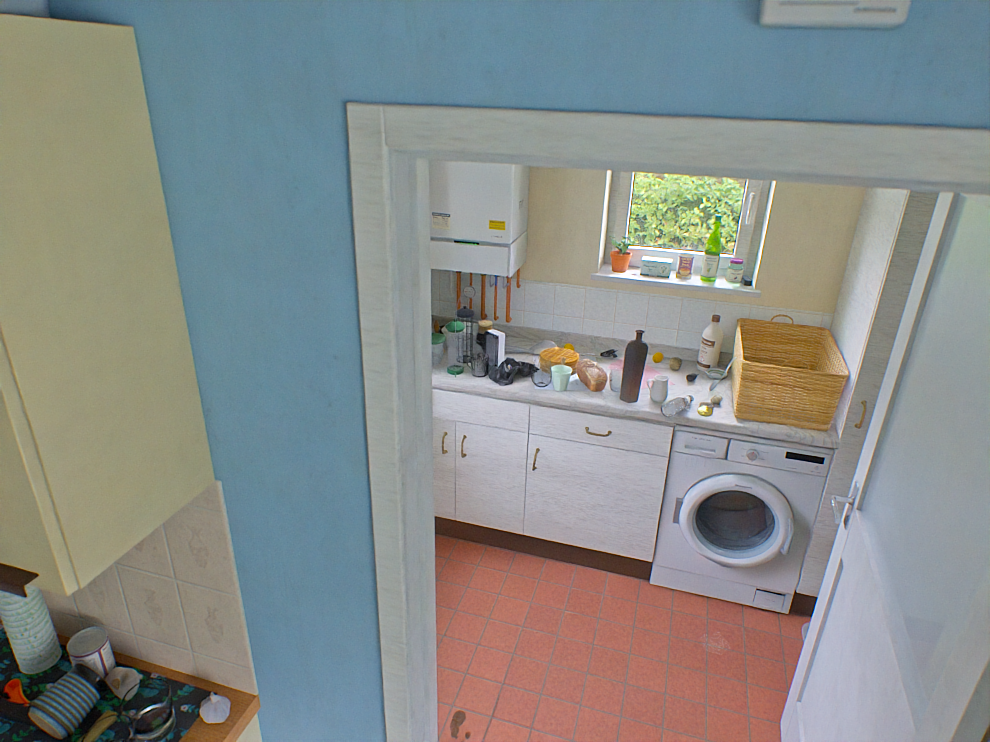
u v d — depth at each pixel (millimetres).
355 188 863
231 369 1066
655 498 2809
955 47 636
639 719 2390
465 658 2619
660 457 2725
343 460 1073
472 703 2433
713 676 2571
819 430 2523
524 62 755
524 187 2944
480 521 3138
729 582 2883
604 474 2836
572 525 2991
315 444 1077
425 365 1030
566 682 2528
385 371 963
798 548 2719
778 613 2884
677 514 2789
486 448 2962
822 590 2094
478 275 3277
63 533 886
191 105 900
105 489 941
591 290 3138
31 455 823
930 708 1186
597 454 2807
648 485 2794
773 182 2802
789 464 2583
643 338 3156
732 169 735
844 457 2498
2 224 746
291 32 820
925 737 1187
